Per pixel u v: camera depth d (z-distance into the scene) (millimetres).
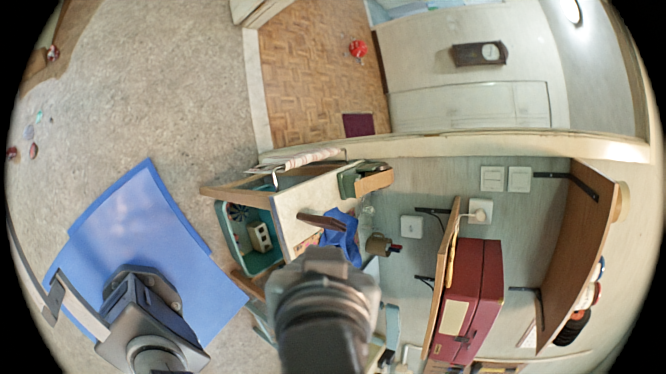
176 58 739
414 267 807
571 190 339
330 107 1783
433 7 2748
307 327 93
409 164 706
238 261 990
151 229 353
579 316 198
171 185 811
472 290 363
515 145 457
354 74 2099
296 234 519
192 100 864
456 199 601
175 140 816
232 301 519
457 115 2235
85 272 180
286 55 1348
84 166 416
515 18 1246
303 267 134
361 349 88
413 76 2392
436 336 422
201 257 458
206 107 936
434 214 698
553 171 394
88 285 177
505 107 1818
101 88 431
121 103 547
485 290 347
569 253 303
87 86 354
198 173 930
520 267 518
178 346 212
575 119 1101
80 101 340
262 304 1229
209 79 923
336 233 603
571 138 318
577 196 298
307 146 1010
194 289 428
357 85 2148
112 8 283
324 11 1656
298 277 148
